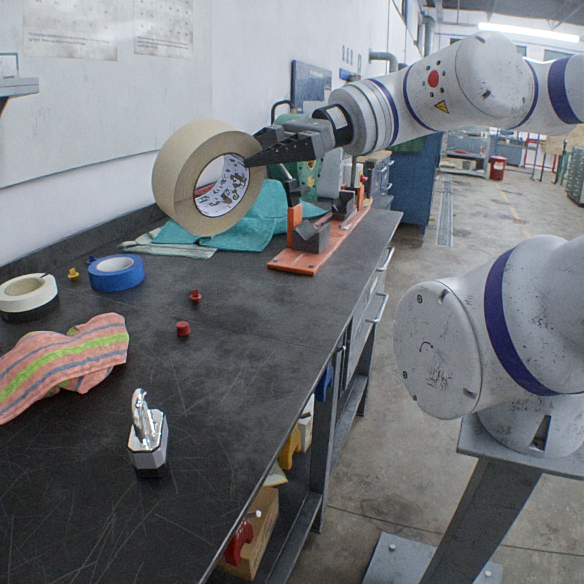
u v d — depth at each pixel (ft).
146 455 1.203
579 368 0.992
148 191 3.954
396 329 1.615
